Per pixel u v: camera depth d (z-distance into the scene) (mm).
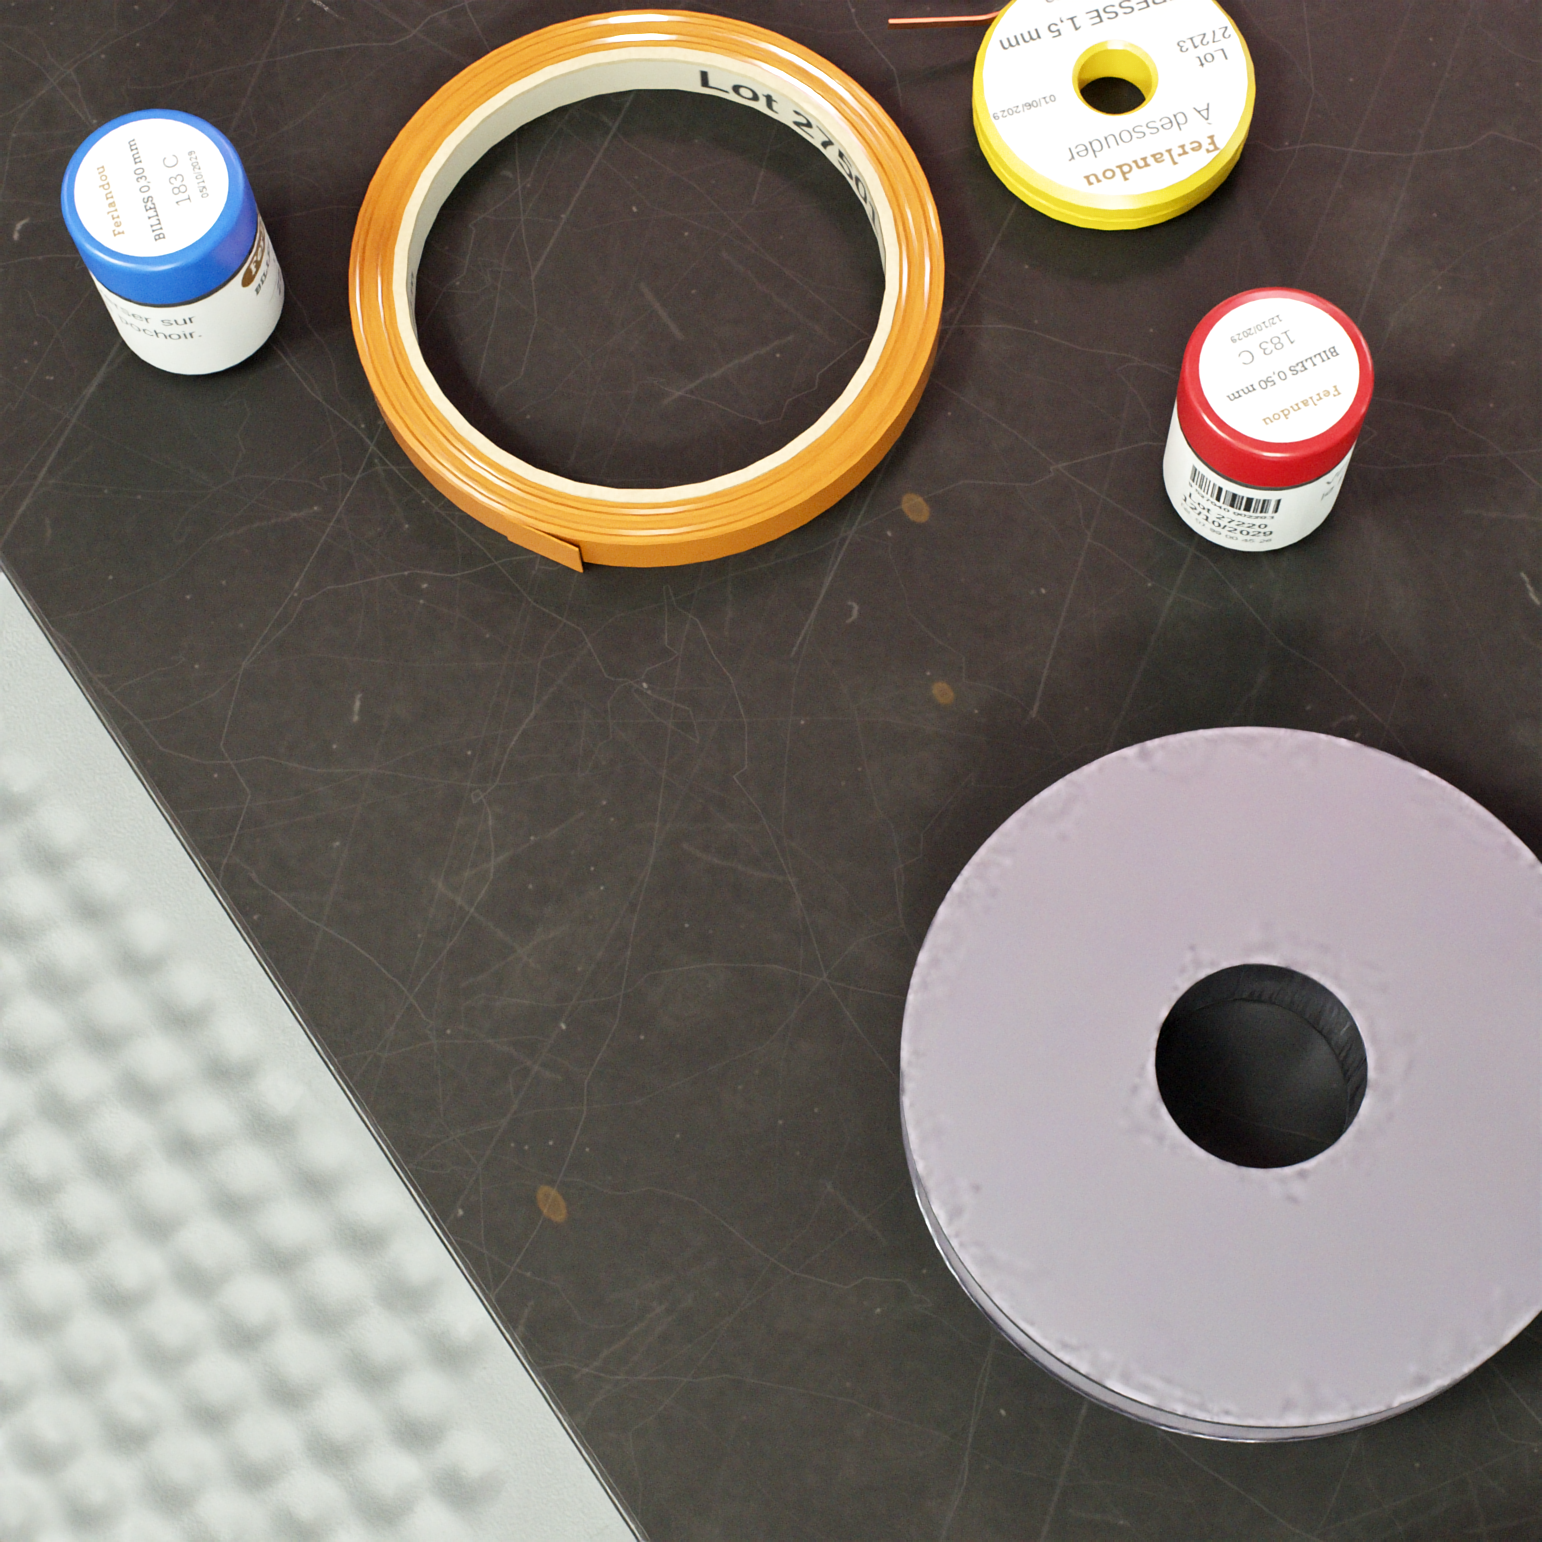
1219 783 494
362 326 534
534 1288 496
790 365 540
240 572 532
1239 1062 503
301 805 520
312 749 523
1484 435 533
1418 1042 481
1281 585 526
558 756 521
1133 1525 483
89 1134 780
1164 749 496
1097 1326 470
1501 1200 474
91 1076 783
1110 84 554
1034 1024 484
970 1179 477
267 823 519
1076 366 539
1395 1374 467
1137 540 529
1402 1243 473
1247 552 528
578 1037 507
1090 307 542
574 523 522
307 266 548
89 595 532
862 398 528
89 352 545
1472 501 530
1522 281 541
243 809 520
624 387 540
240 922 515
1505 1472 484
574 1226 499
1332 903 488
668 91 556
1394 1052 481
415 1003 510
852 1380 490
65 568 533
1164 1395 467
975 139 552
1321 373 493
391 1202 768
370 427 539
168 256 505
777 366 540
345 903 515
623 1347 493
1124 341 540
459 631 528
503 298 545
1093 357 539
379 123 556
